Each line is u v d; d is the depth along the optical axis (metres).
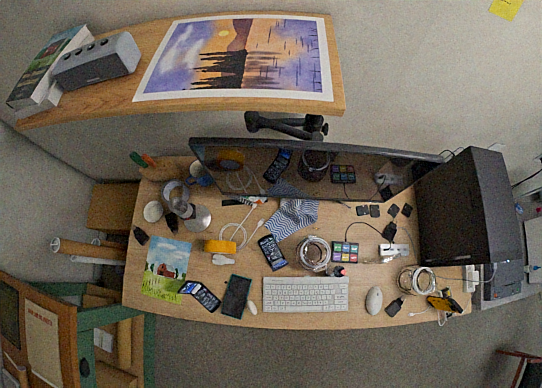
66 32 0.304
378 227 0.847
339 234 0.838
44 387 0.446
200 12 0.366
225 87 0.298
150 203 0.848
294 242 0.828
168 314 0.738
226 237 0.831
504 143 0.670
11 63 0.336
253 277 0.789
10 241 0.684
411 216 0.861
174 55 0.324
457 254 0.591
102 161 1.081
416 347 1.318
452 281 0.777
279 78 0.304
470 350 1.272
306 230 0.842
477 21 0.286
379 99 0.594
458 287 0.768
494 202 0.500
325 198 0.707
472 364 1.229
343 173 0.517
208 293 0.760
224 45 0.329
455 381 1.196
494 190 0.511
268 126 0.570
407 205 0.866
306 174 0.537
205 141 0.417
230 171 0.542
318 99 0.293
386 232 0.816
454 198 0.629
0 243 0.615
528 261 0.768
